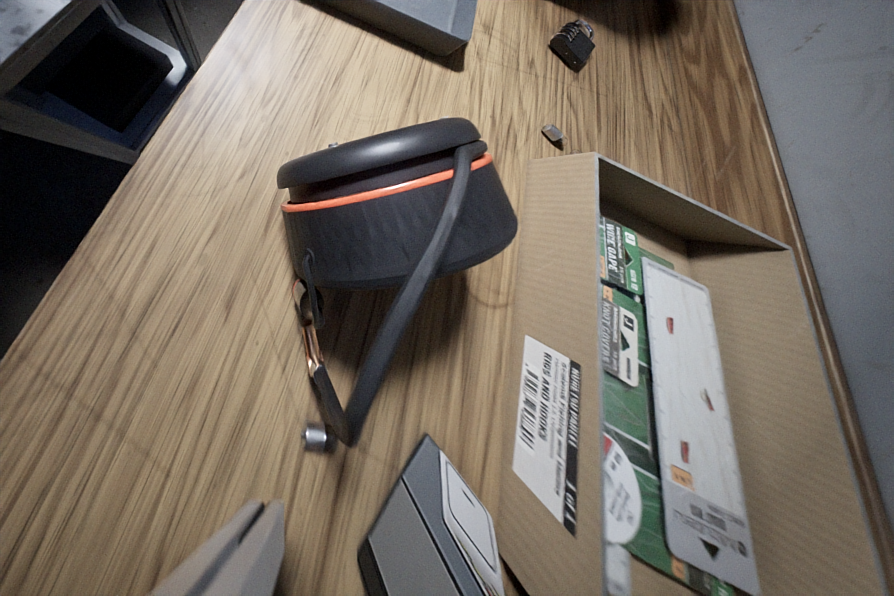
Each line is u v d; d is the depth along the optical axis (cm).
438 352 29.7
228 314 28.3
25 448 23.1
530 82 44.7
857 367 26.7
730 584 25.1
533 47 47.5
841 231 30.3
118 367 25.7
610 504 24.4
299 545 23.3
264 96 37.4
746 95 40.6
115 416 24.5
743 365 30.3
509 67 45.2
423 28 40.0
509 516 24.9
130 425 24.4
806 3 39.7
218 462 24.4
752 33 43.4
